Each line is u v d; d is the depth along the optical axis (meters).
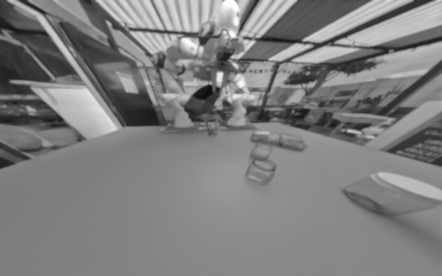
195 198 0.253
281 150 0.502
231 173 0.341
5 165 0.545
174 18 1.516
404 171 0.351
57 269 0.146
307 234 0.184
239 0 1.223
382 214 0.217
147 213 0.219
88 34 1.027
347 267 0.147
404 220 0.206
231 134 0.750
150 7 1.334
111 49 1.149
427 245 0.170
